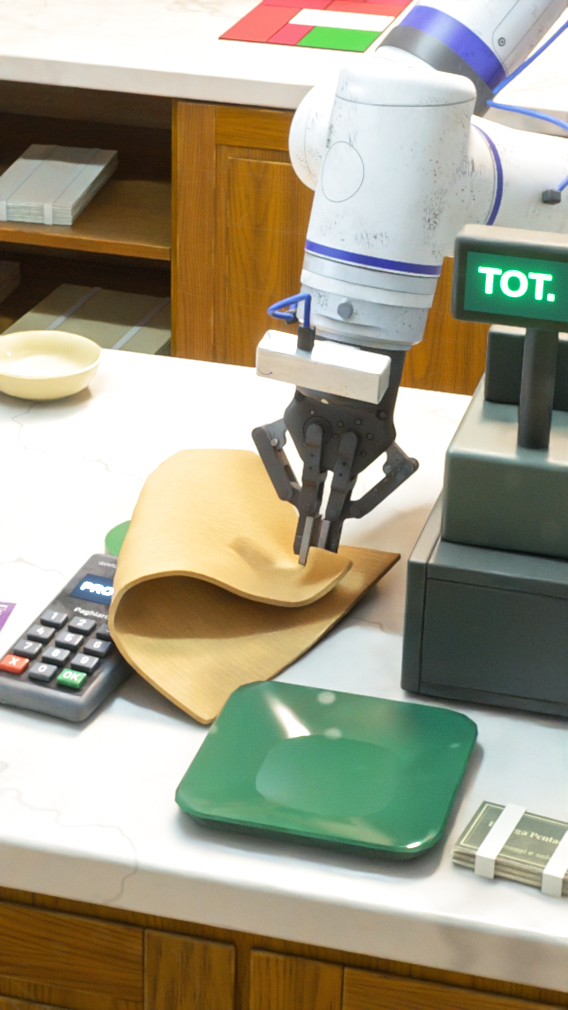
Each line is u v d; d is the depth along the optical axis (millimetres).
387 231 1551
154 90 3049
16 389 1929
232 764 1422
